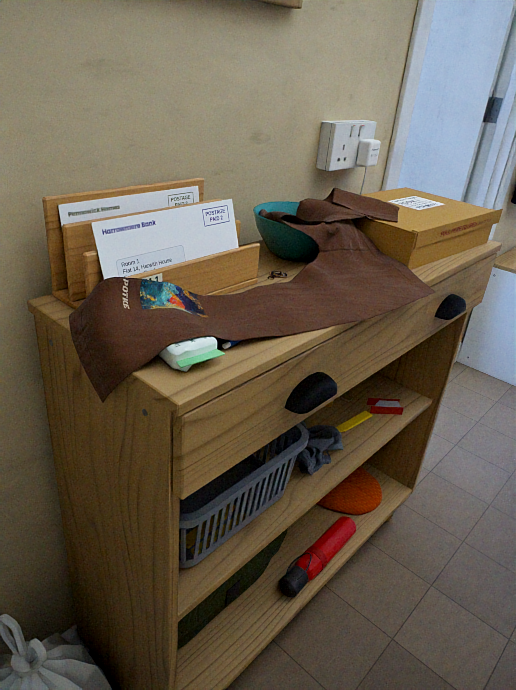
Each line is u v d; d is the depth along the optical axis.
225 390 0.540
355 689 1.049
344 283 0.780
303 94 0.925
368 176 1.190
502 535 1.436
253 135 0.873
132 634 0.791
